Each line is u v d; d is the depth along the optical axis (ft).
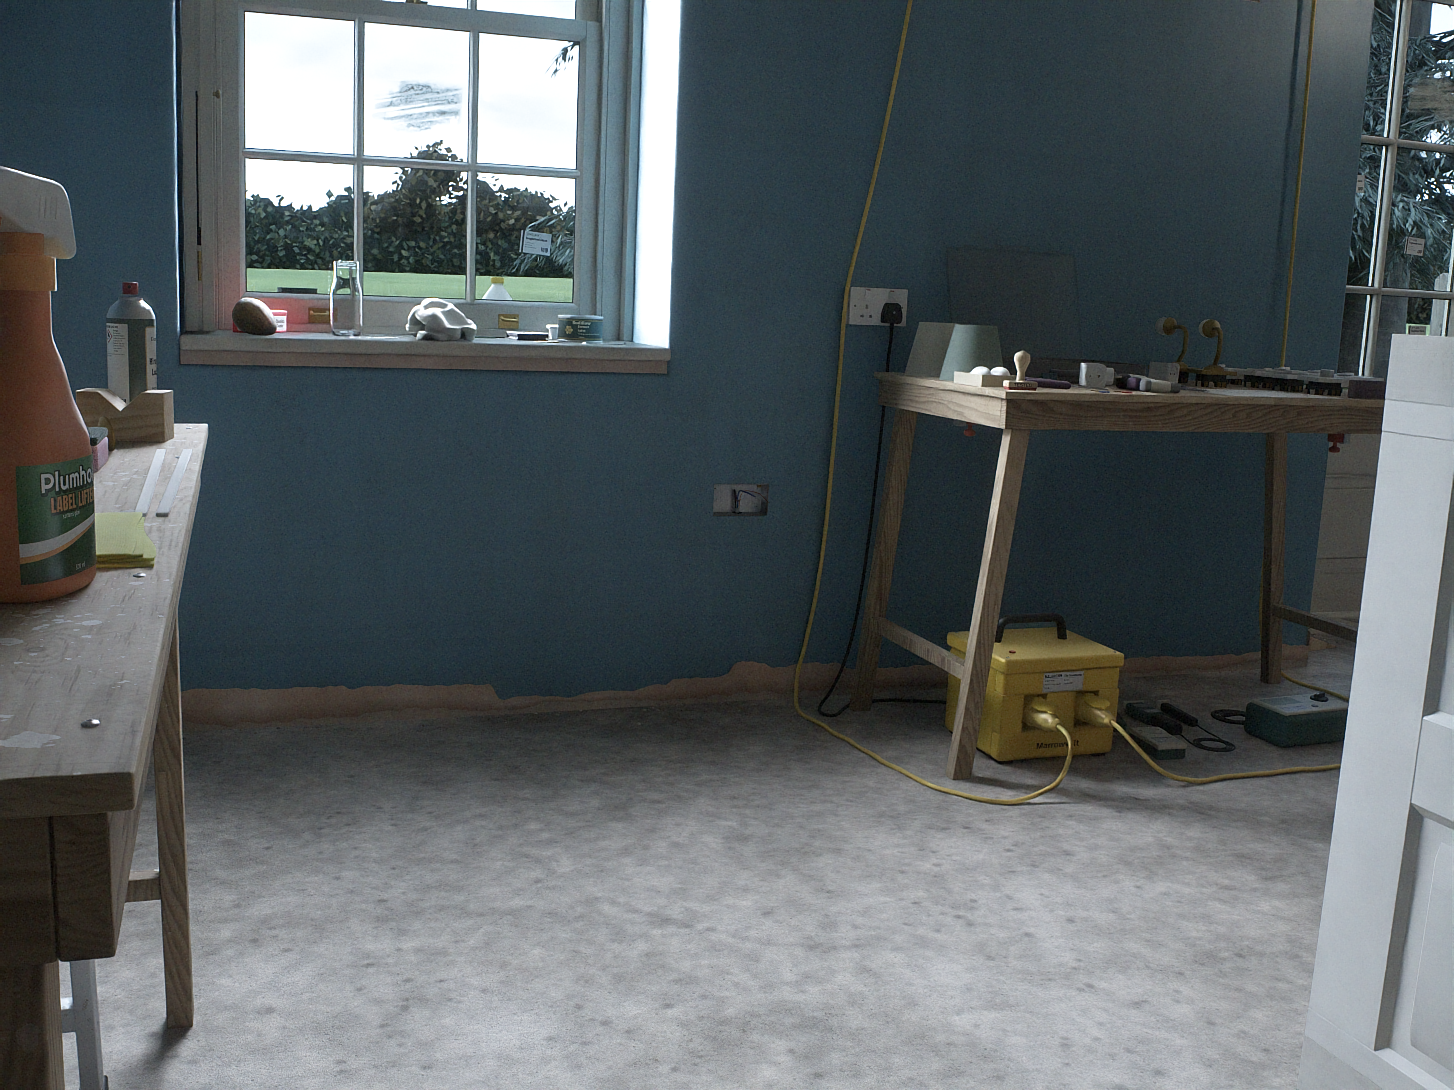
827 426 10.861
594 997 6.258
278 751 9.362
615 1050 5.820
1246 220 11.793
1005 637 10.194
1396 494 5.052
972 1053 5.907
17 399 2.337
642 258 10.955
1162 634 12.259
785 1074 5.690
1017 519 11.567
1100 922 7.242
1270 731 10.397
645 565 10.574
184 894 5.667
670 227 10.236
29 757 1.623
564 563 10.364
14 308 2.354
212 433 9.395
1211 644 12.456
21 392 2.343
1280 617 11.931
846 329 10.770
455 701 10.271
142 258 9.060
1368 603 5.190
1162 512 12.031
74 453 2.437
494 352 9.824
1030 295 11.240
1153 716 10.754
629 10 10.921
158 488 3.750
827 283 10.653
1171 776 9.378
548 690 10.497
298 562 9.732
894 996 6.379
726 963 6.637
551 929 6.916
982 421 9.176
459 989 6.274
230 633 9.665
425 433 9.863
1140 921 7.270
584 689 10.589
